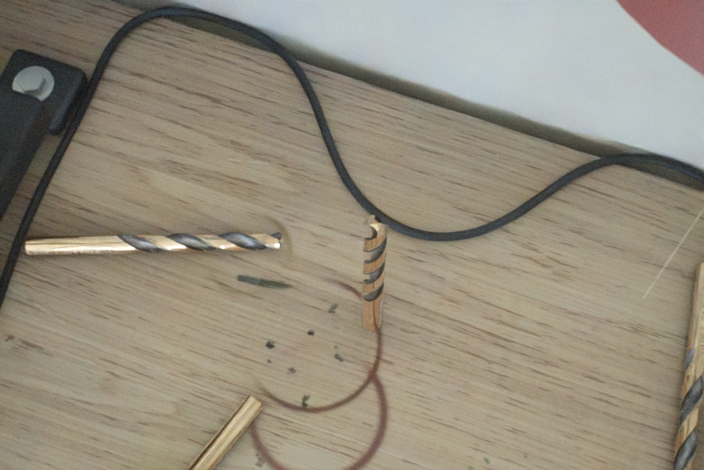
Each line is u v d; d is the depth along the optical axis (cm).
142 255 53.0
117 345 51.3
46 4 58.4
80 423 49.9
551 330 51.5
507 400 50.2
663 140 53.3
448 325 51.6
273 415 50.0
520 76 52.6
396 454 49.3
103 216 53.8
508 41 50.2
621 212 53.7
